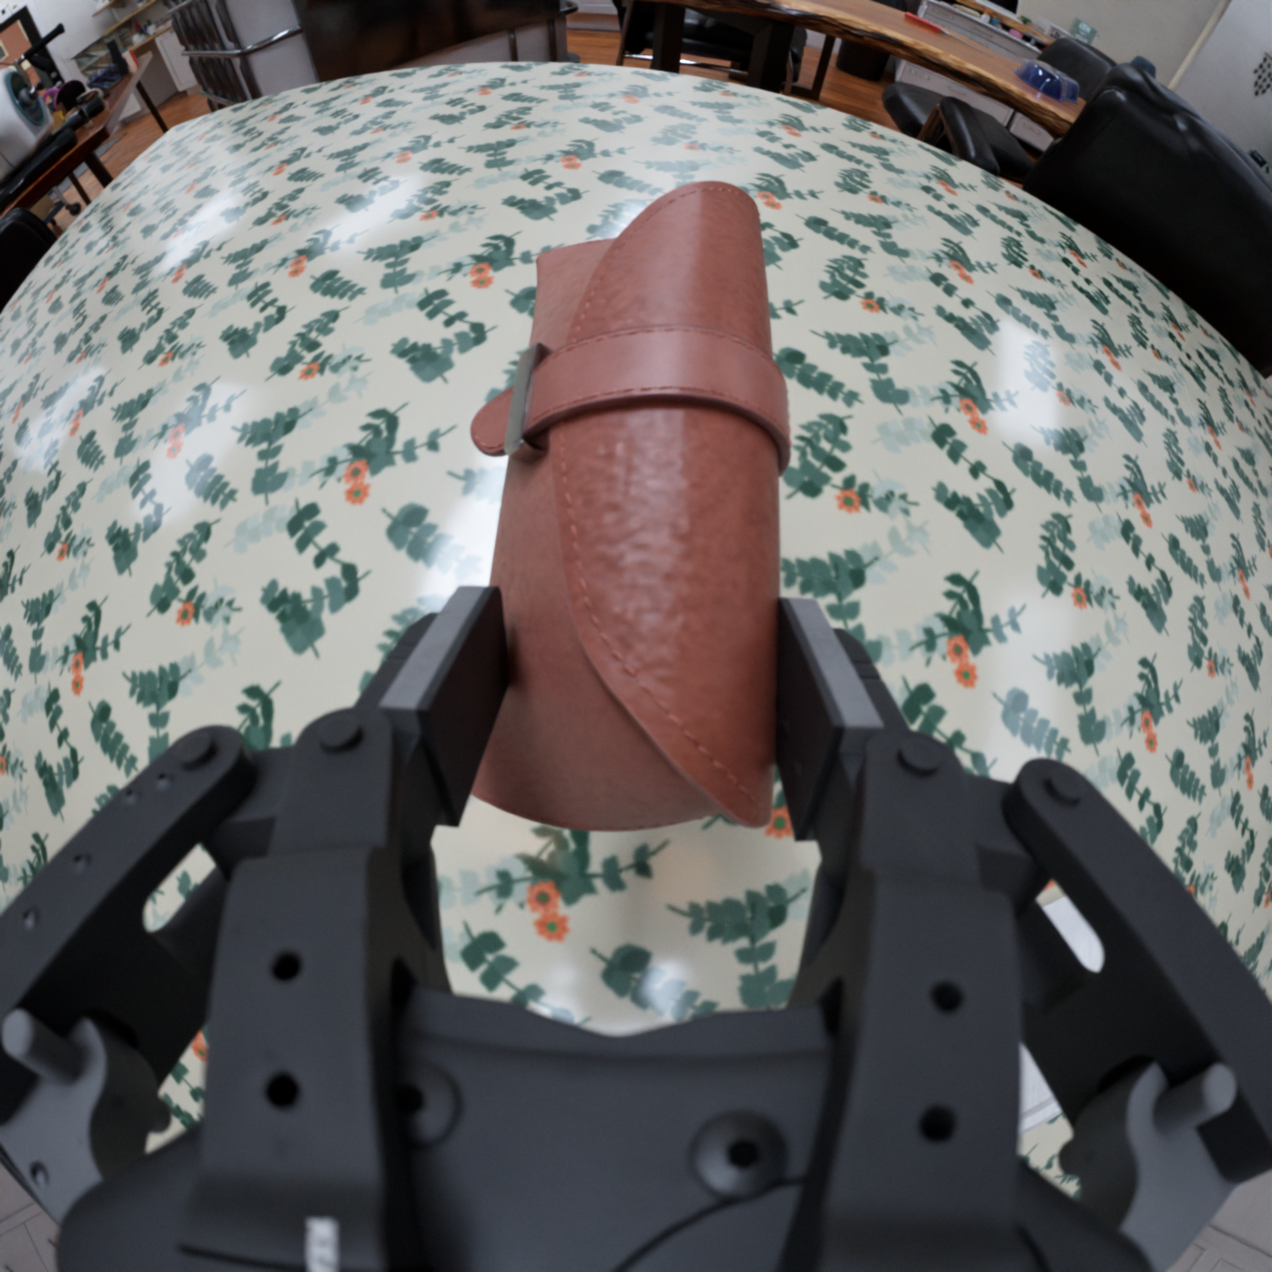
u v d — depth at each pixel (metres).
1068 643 0.246
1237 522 0.284
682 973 0.203
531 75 0.382
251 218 0.315
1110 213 0.367
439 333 0.276
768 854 0.217
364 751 0.053
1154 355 0.323
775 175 0.333
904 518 0.258
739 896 0.212
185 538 0.241
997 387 0.287
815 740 0.067
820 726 0.066
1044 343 0.304
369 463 0.254
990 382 0.287
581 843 0.216
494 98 0.364
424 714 0.062
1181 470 0.288
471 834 0.214
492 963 0.201
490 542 0.245
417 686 0.065
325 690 0.226
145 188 0.356
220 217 0.319
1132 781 0.228
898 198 0.338
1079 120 0.292
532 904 0.208
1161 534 0.270
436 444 0.257
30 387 0.273
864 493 0.260
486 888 0.209
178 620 0.230
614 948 0.205
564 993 0.199
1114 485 0.276
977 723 0.234
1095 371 0.304
